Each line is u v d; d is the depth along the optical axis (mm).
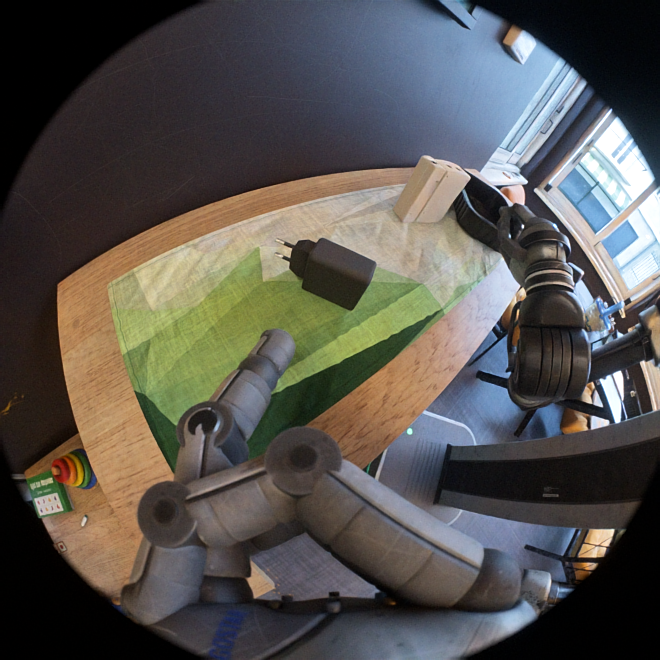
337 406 193
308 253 192
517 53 164
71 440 341
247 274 223
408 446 819
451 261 314
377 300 247
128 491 116
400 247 295
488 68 224
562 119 662
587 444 315
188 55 89
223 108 162
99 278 178
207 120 164
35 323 156
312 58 151
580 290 906
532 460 456
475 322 276
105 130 98
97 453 119
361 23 120
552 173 1038
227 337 193
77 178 110
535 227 190
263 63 135
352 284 195
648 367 802
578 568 446
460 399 1253
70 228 138
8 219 64
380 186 358
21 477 212
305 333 212
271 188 291
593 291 1127
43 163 68
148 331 175
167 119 135
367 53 165
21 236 88
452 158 500
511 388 337
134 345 166
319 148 288
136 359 162
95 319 162
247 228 248
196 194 236
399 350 229
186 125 154
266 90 168
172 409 156
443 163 250
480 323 278
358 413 194
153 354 168
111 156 123
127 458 128
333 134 276
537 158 985
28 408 197
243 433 71
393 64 191
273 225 259
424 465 798
